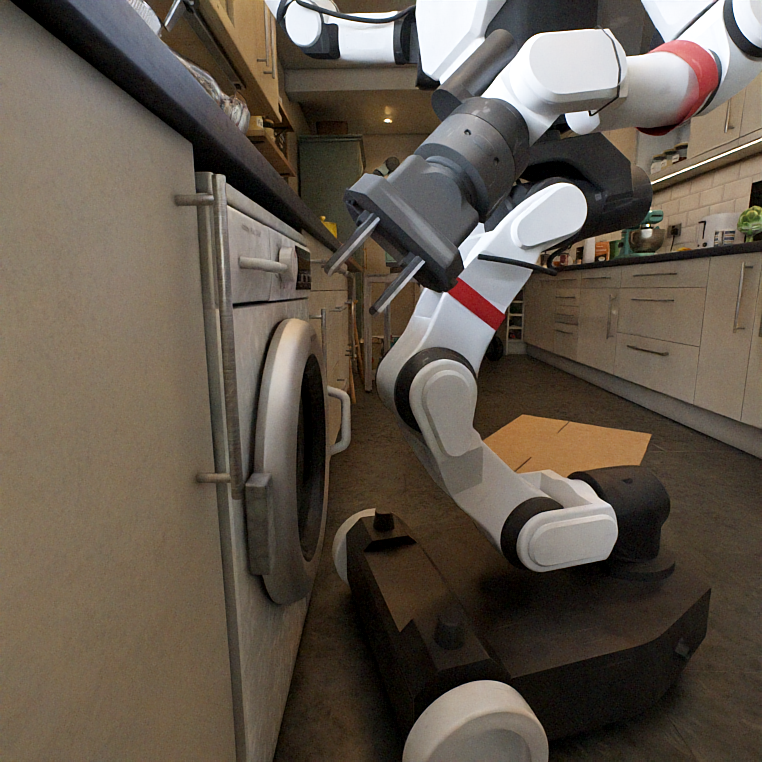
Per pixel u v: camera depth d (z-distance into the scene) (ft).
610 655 2.327
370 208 1.275
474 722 1.889
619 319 9.768
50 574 0.798
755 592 3.629
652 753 2.387
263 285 2.060
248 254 1.804
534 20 2.058
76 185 0.873
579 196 2.365
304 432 3.158
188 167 1.387
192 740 1.388
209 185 1.471
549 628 2.493
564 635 2.442
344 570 3.552
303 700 2.689
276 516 1.889
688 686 2.780
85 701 0.892
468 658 2.119
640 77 1.468
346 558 3.540
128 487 1.047
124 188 1.038
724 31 1.522
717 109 8.172
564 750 2.396
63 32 0.834
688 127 10.381
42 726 0.783
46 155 0.796
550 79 1.288
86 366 0.900
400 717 2.265
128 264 1.054
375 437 7.541
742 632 3.213
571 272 12.235
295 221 3.154
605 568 2.974
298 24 3.040
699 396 7.309
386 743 2.432
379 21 2.936
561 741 2.442
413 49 3.076
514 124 1.300
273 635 2.262
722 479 5.746
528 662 2.267
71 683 0.852
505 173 1.322
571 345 12.267
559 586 2.846
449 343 2.437
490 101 1.308
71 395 0.855
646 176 2.602
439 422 2.312
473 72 1.385
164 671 1.211
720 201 9.467
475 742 1.980
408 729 2.144
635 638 2.419
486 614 2.607
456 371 2.325
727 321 6.718
